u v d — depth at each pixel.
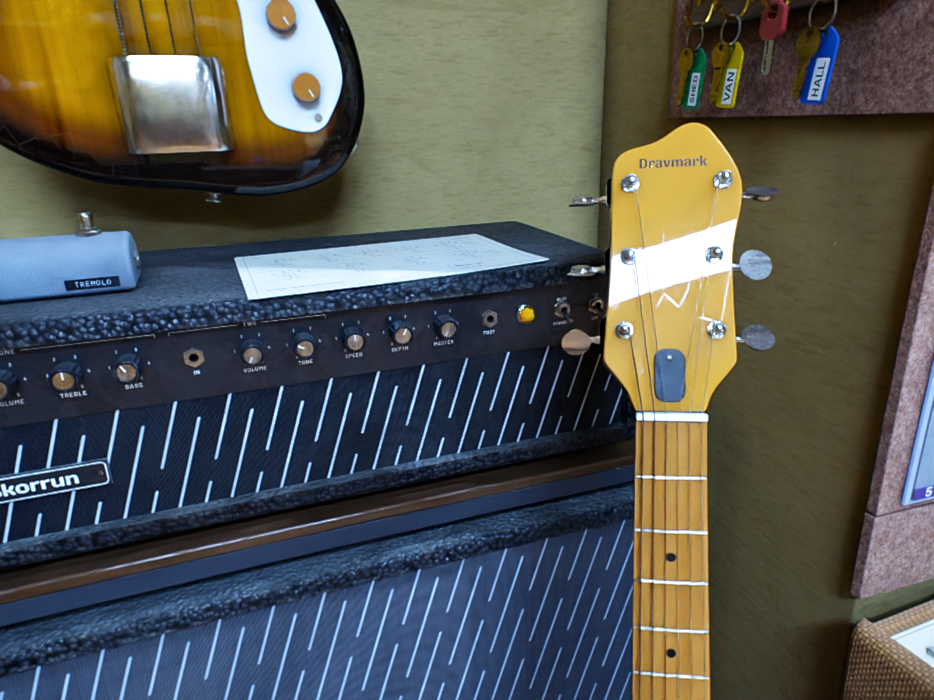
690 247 0.427
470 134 0.815
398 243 0.678
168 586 0.542
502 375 0.598
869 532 0.547
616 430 0.645
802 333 0.596
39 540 0.505
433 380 0.577
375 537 0.591
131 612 0.550
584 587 0.706
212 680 0.594
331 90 0.610
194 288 0.525
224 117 0.577
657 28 0.733
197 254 0.659
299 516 0.573
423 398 0.580
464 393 0.591
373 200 0.802
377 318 0.542
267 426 0.542
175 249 0.687
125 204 0.719
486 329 0.577
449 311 0.560
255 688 0.611
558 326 0.600
